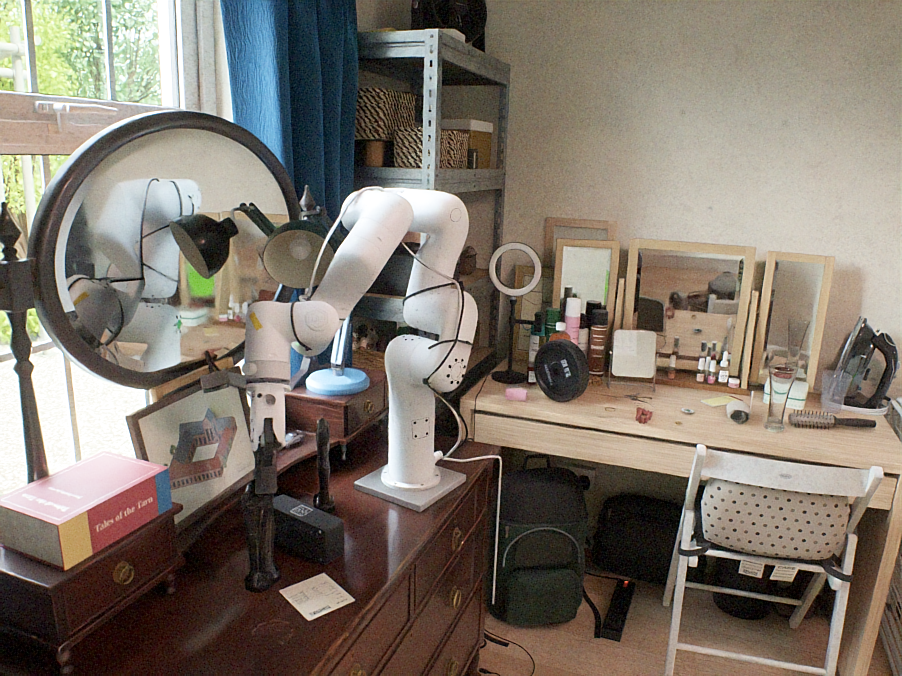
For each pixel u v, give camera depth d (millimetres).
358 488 1453
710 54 2178
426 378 1332
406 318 1398
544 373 2134
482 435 2128
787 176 2181
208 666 933
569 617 2206
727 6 2129
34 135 1286
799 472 1694
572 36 2312
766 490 1742
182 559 1082
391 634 1201
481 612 1782
